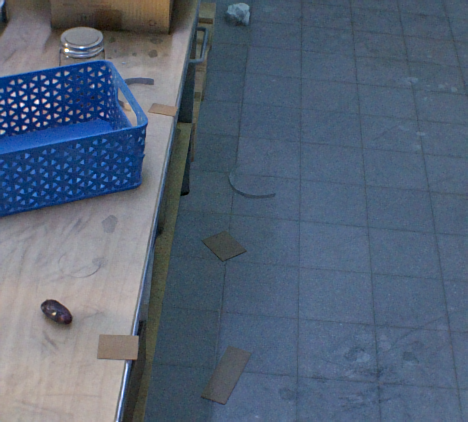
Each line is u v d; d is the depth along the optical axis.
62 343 1.220
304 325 2.513
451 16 3.942
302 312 2.550
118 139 1.401
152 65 1.757
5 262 1.328
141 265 1.344
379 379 2.386
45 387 1.162
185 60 1.784
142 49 1.800
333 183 2.993
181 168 2.561
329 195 2.945
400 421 2.286
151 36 1.840
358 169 3.059
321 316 2.543
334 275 2.670
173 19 1.899
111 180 1.447
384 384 2.374
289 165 3.048
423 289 2.651
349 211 2.892
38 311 1.260
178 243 2.726
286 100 3.340
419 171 3.076
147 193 1.468
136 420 1.909
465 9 4.005
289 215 2.857
